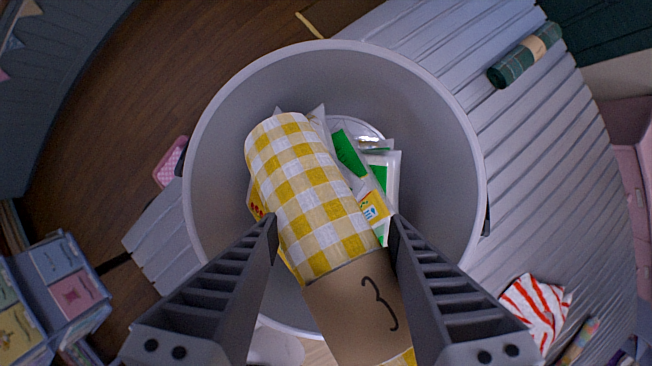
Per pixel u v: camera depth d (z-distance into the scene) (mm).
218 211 270
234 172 305
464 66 422
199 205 237
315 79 268
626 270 473
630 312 497
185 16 1164
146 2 1144
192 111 1244
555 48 402
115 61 1203
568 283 482
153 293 1414
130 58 1201
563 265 473
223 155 268
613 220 453
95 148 1288
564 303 459
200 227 234
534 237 465
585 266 472
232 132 263
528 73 417
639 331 576
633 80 468
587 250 466
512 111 430
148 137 1270
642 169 398
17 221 1167
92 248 1393
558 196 450
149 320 63
